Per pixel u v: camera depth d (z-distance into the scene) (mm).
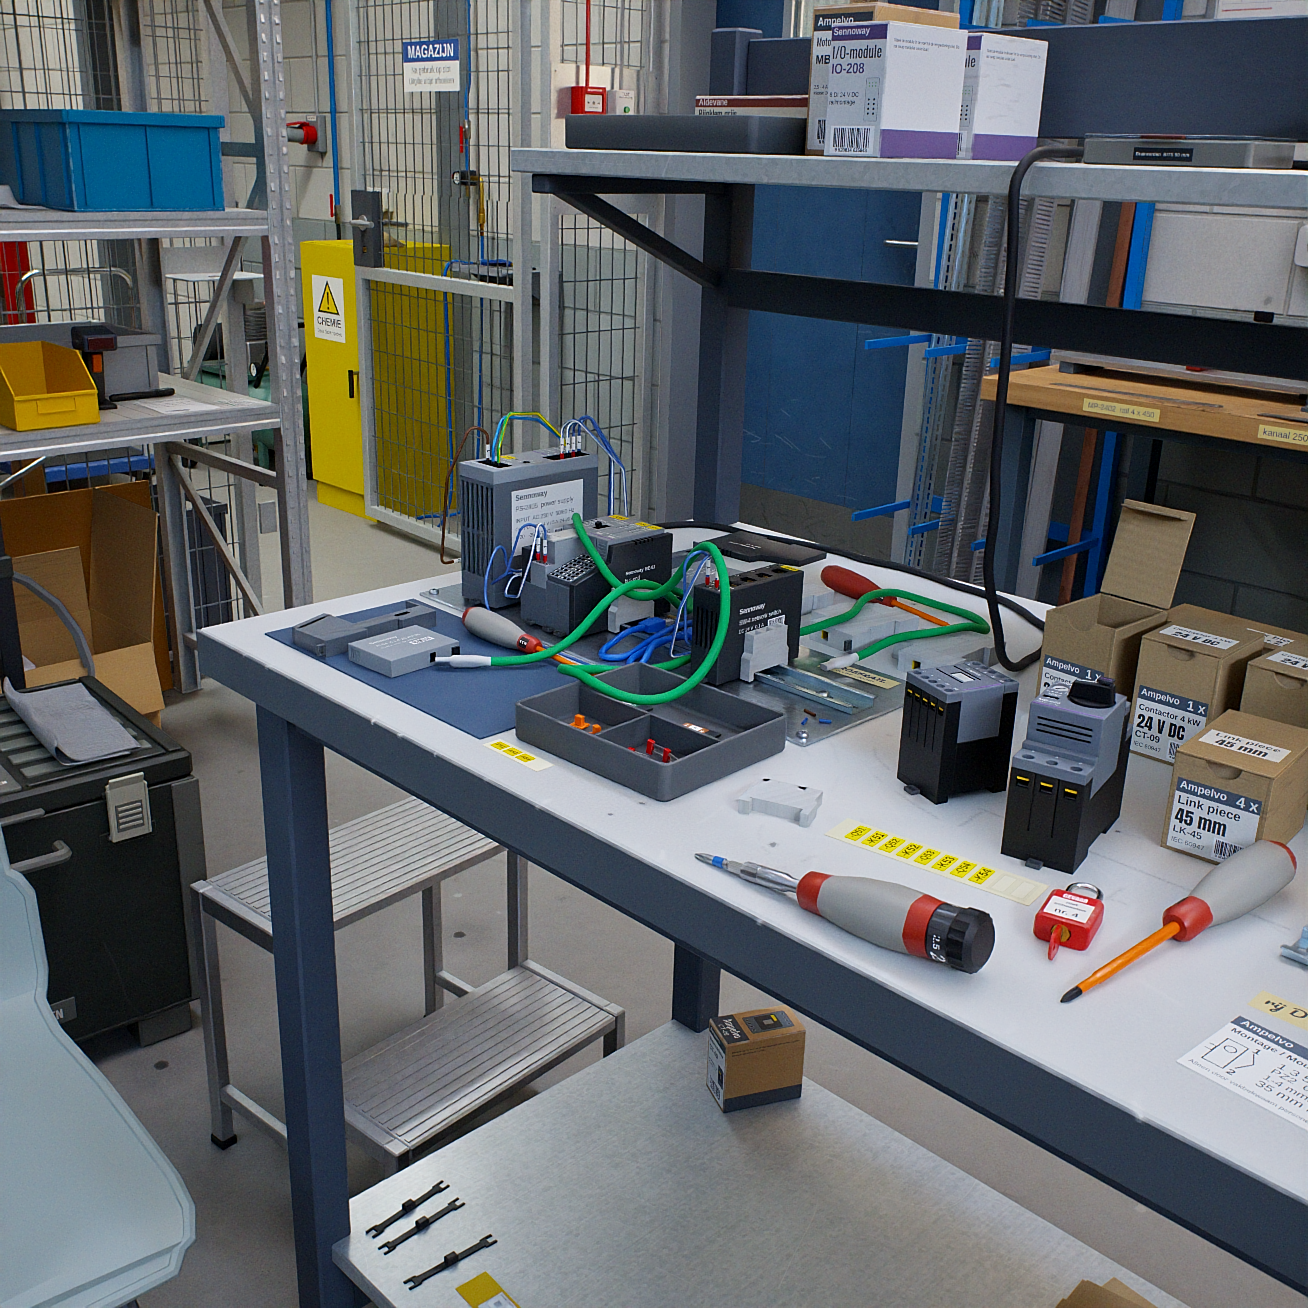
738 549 1475
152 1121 1961
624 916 2520
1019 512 2831
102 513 3106
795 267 4114
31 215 2405
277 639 1187
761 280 1457
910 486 3803
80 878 1964
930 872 834
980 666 946
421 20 4853
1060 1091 655
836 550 1489
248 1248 1742
